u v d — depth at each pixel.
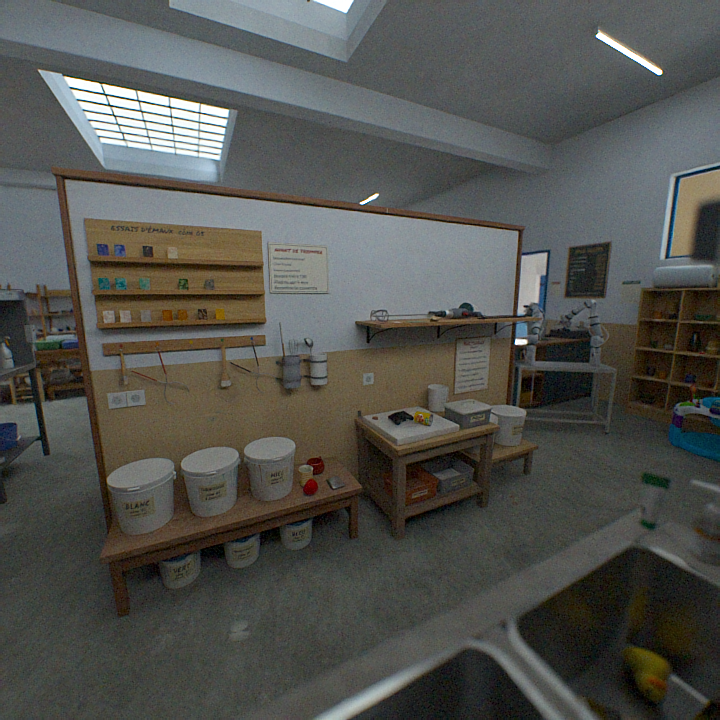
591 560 0.756
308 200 2.006
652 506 0.845
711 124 3.570
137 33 2.827
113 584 1.504
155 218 1.714
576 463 2.977
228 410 2.023
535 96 3.915
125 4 2.622
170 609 1.584
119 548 1.495
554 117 4.376
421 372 2.622
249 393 2.063
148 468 1.684
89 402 1.688
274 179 6.695
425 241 2.455
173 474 1.692
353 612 1.573
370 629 1.489
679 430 3.228
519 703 0.512
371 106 3.836
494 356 2.952
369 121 3.854
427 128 4.196
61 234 6.532
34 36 2.552
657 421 3.958
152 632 1.470
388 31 2.948
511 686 0.526
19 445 2.887
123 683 1.266
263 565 1.856
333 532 2.122
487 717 0.570
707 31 2.879
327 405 2.309
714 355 3.523
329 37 3.234
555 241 5.286
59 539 2.045
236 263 1.833
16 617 1.527
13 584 1.709
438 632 0.596
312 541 2.043
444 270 2.570
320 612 1.573
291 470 1.916
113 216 1.636
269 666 1.335
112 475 1.615
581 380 4.780
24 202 6.218
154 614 1.557
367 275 2.291
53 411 4.423
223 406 2.006
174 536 1.576
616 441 3.421
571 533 2.088
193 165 6.603
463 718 0.585
